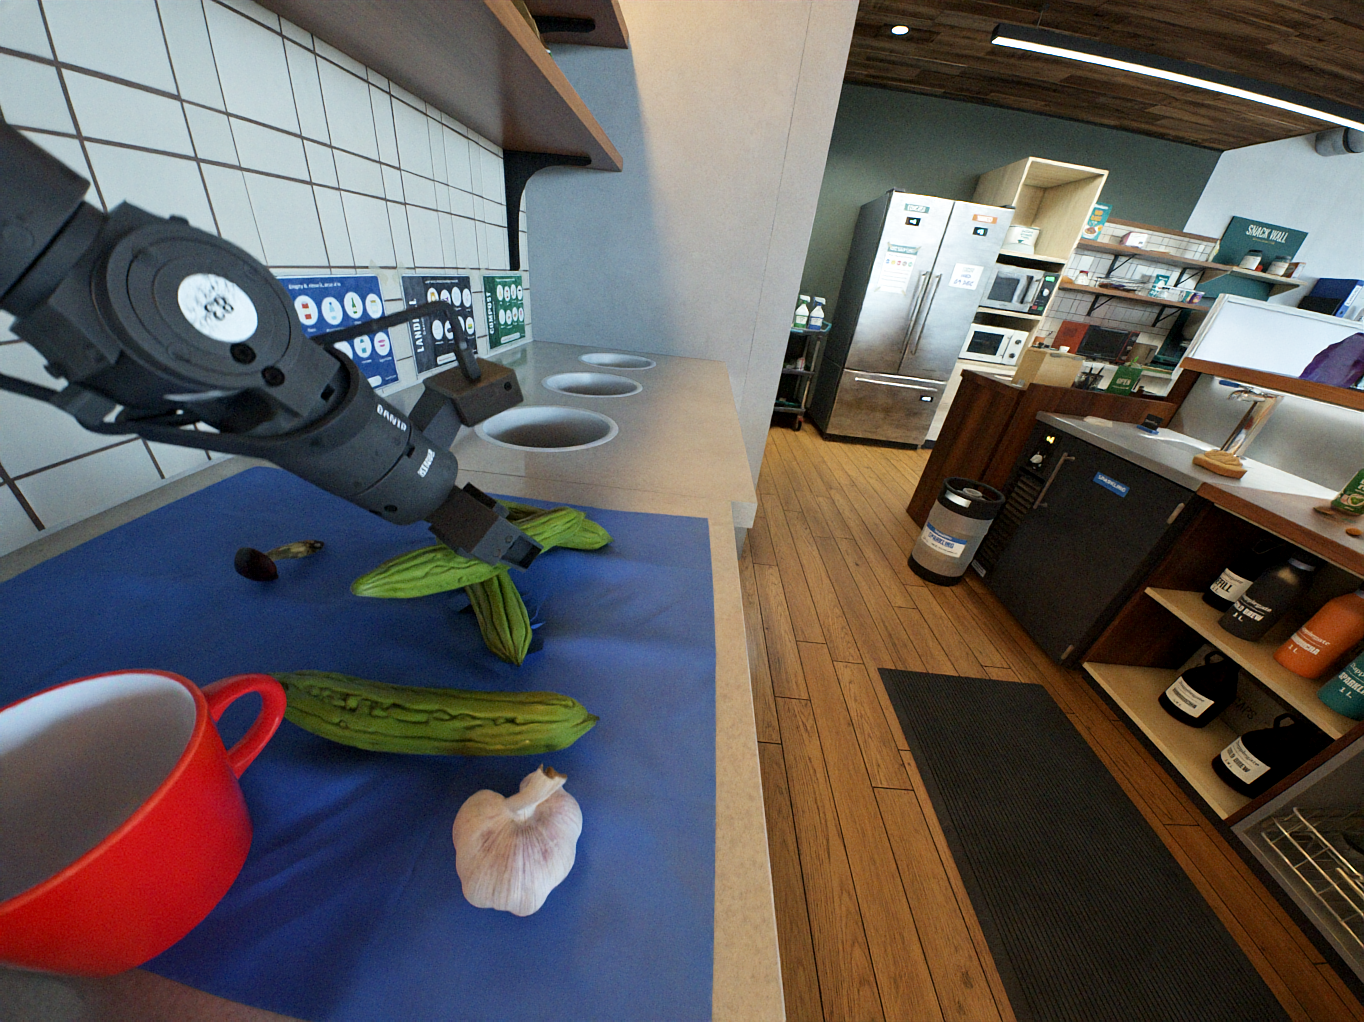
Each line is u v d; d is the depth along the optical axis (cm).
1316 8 148.3
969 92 279.8
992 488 180.3
